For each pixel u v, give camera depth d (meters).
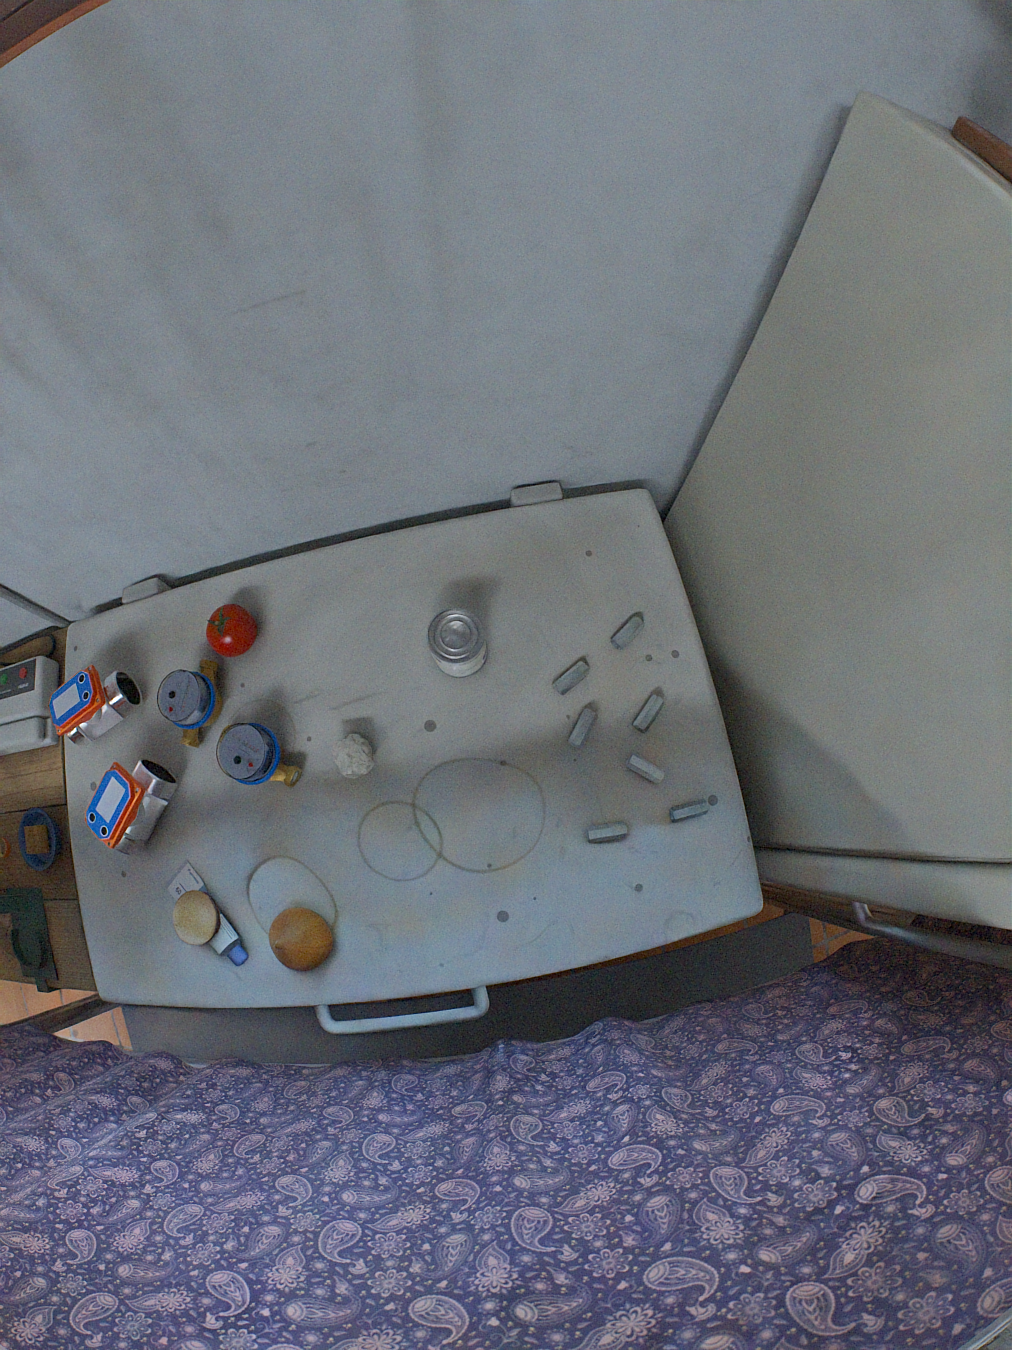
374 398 0.498
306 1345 0.128
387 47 0.162
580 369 0.512
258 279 0.323
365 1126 0.438
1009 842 0.244
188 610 0.660
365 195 0.276
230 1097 0.504
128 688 0.624
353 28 0.142
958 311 0.194
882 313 0.259
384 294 0.375
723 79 0.189
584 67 0.191
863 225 0.231
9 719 0.617
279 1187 0.315
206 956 0.549
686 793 0.592
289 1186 0.319
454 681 0.629
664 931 0.554
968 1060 0.271
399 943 0.556
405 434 0.566
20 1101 0.361
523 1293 0.183
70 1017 0.842
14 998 1.245
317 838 0.586
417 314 0.405
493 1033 1.075
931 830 0.331
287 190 0.254
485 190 0.291
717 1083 0.427
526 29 0.160
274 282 0.331
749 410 0.482
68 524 0.520
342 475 0.611
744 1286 0.146
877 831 0.406
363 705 0.624
